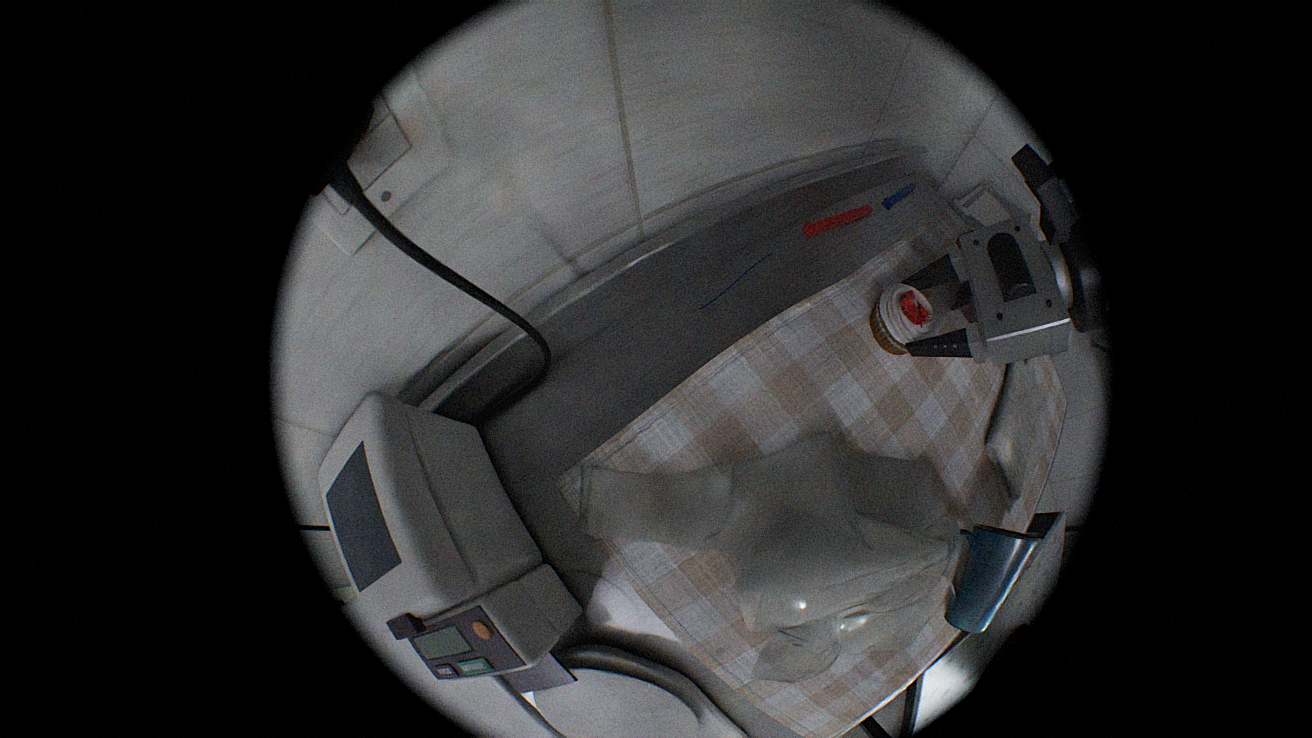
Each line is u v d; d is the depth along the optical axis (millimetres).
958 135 368
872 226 316
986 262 158
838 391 254
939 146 380
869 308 278
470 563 125
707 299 279
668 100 134
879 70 154
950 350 193
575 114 114
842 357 263
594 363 261
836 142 251
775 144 217
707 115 159
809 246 301
